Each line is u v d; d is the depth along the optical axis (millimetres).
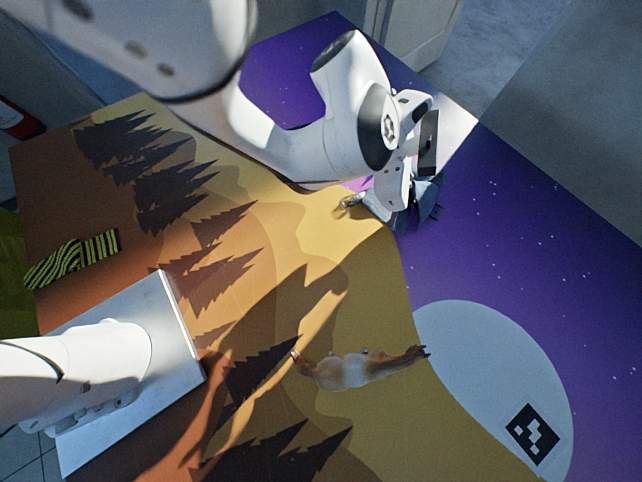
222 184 612
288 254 534
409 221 556
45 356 296
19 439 1054
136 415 412
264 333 472
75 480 394
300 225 560
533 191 576
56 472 1006
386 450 396
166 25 106
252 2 142
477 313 474
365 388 431
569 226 539
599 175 747
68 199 609
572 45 654
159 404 417
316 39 835
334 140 260
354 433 407
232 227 564
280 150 291
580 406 411
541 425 403
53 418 342
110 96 1903
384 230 549
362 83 256
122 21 100
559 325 461
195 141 671
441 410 415
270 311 488
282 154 295
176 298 504
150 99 743
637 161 662
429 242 534
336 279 509
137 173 634
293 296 498
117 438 400
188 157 649
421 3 1356
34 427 348
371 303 488
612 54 603
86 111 1311
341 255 529
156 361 443
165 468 396
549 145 820
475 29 2094
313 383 437
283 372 445
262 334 471
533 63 745
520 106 834
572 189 829
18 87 1101
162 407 415
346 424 412
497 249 523
